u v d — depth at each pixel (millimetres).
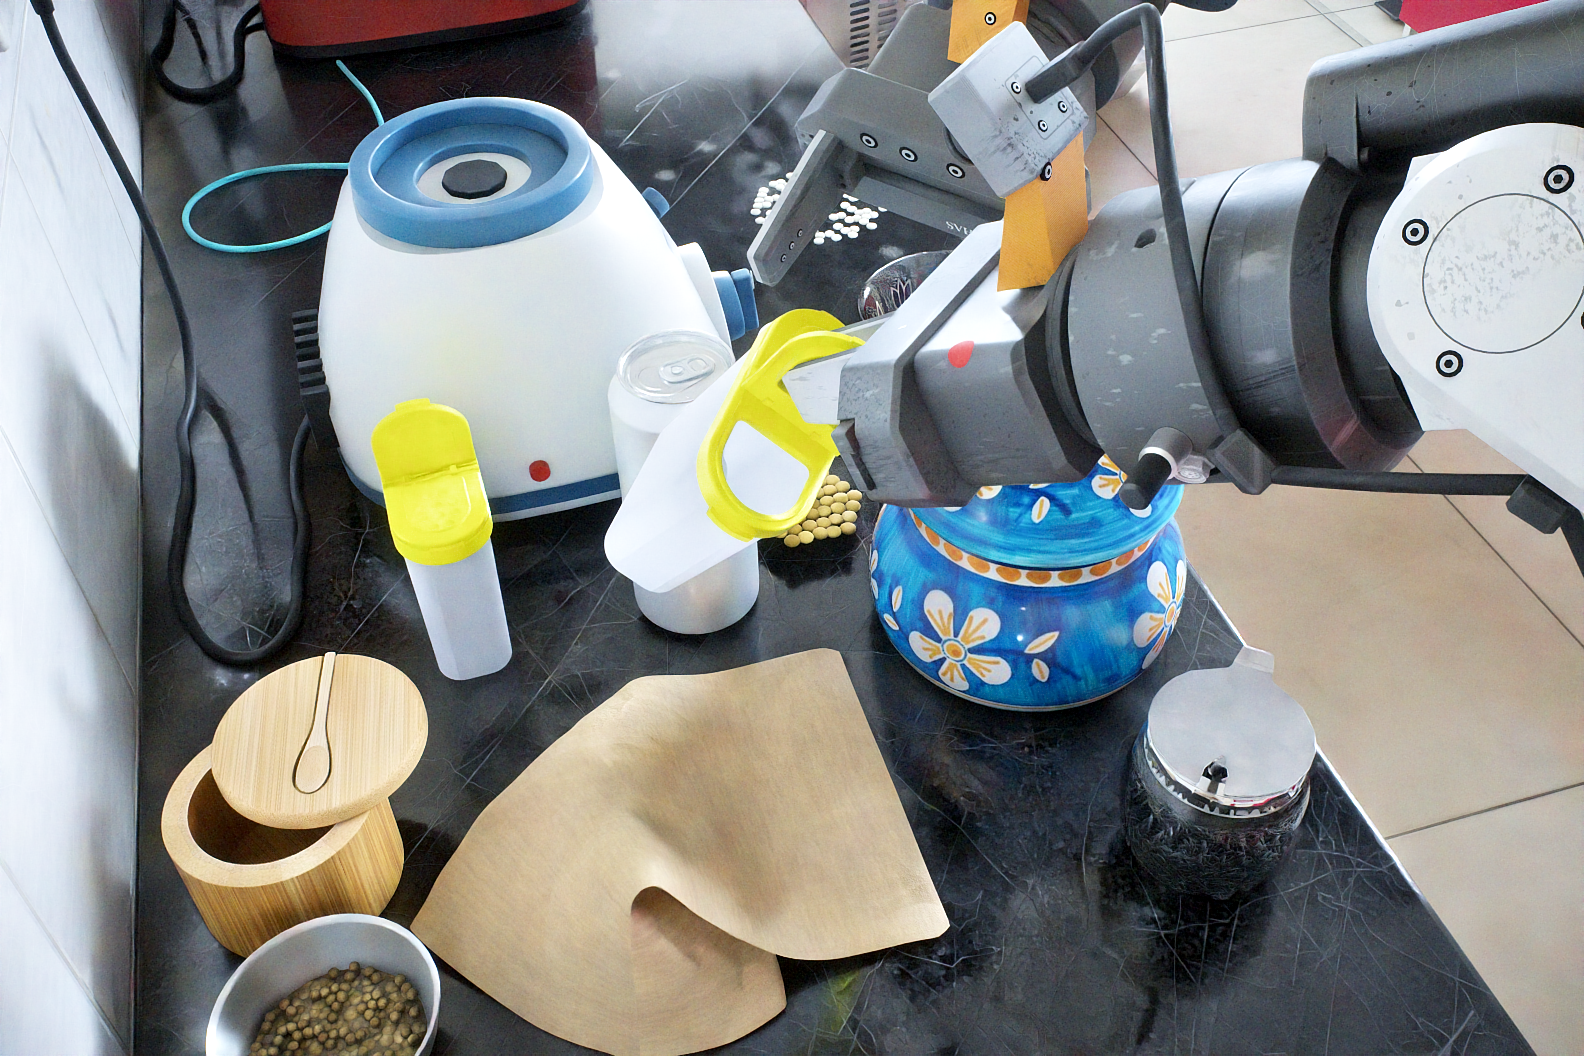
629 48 1274
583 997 630
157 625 812
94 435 815
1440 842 1714
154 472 900
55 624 667
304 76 1248
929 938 665
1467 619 1953
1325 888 683
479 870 666
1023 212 441
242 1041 619
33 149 829
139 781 747
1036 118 431
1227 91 2943
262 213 1101
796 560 838
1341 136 396
